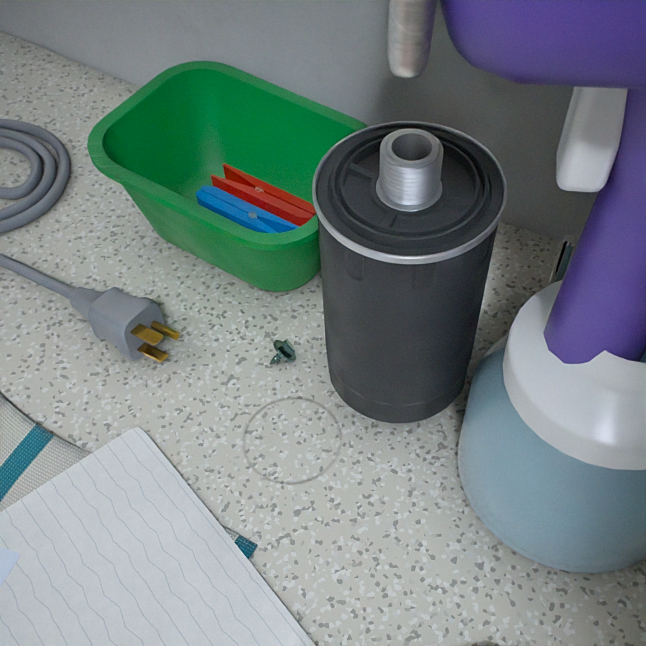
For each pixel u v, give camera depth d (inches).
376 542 13.40
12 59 21.72
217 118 18.15
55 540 13.43
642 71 5.91
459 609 12.70
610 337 10.06
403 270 10.97
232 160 18.73
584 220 17.11
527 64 5.97
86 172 19.14
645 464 10.72
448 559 13.20
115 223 18.12
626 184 8.45
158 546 13.29
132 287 16.96
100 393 15.31
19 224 17.88
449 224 10.97
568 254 13.85
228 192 18.24
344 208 11.43
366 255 10.87
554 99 15.42
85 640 12.42
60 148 19.23
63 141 19.80
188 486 13.99
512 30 5.75
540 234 17.99
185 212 14.90
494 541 13.39
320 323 16.33
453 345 12.83
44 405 15.15
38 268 17.28
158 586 12.88
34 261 17.40
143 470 14.19
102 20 20.28
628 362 10.19
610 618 12.61
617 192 8.66
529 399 10.92
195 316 16.47
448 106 16.73
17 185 18.84
